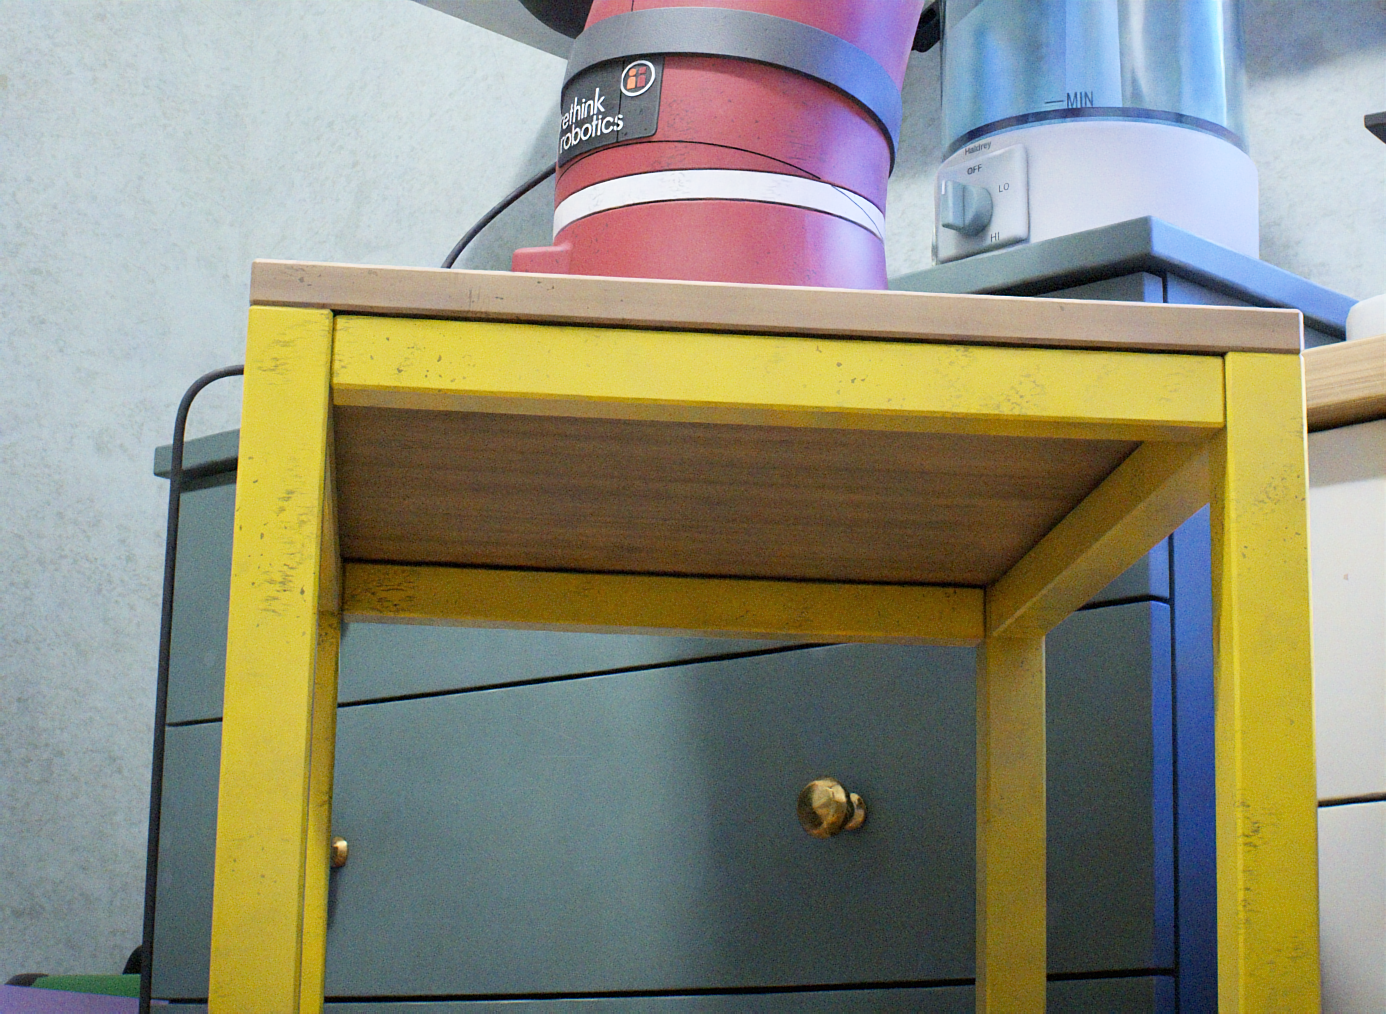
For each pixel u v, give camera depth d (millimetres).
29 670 2584
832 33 1214
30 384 2654
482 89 2680
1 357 2637
